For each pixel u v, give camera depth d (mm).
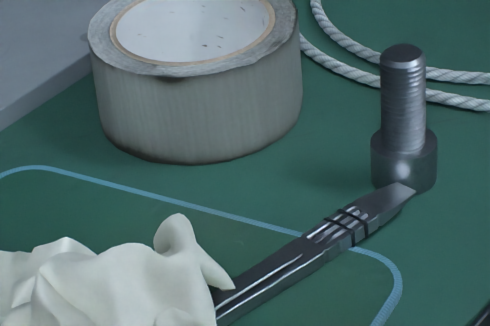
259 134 629
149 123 621
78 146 653
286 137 643
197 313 493
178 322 499
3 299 553
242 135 625
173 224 521
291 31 629
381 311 528
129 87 616
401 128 582
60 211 602
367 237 565
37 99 684
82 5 750
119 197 607
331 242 554
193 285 494
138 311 497
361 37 717
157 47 686
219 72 603
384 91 576
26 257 558
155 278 503
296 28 637
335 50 708
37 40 721
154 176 626
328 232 561
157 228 586
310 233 561
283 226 585
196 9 682
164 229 525
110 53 626
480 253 558
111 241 581
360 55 695
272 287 536
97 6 748
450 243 566
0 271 568
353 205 574
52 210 604
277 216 592
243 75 608
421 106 577
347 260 556
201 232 580
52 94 692
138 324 496
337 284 544
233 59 611
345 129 645
